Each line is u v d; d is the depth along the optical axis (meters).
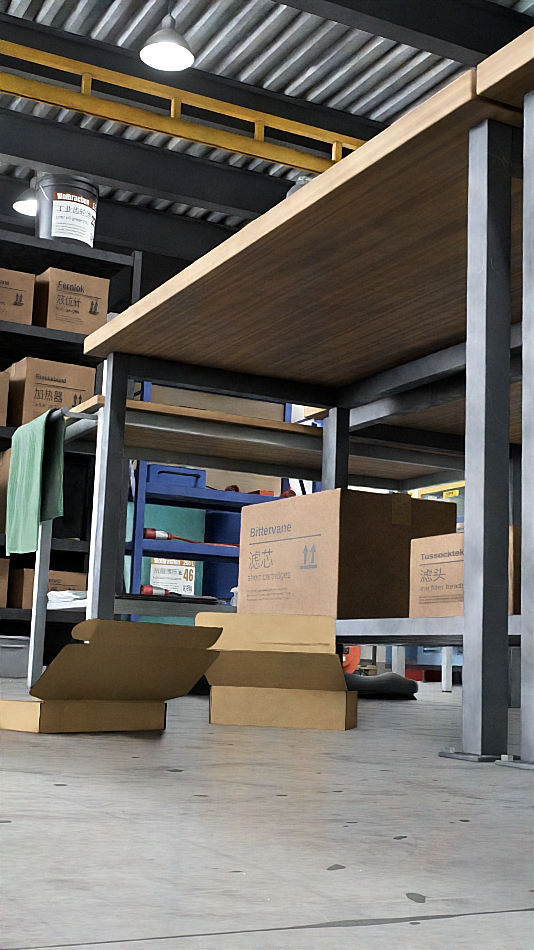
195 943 0.438
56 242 5.427
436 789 1.035
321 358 2.729
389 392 2.824
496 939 0.463
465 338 2.519
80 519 5.838
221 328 2.515
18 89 7.095
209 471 6.109
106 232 13.226
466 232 1.910
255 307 2.357
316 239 1.967
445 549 1.962
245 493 5.780
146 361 2.776
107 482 2.693
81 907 0.493
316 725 1.924
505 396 1.468
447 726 2.204
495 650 1.413
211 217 13.678
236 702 1.958
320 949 0.436
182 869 0.591
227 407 6.204
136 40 9.935
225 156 12.148
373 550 2.317
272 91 10.559
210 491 5.692
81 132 11.519
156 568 6.876
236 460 3.928
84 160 11.521
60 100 7.214
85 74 7.329
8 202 12.731
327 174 1.778
